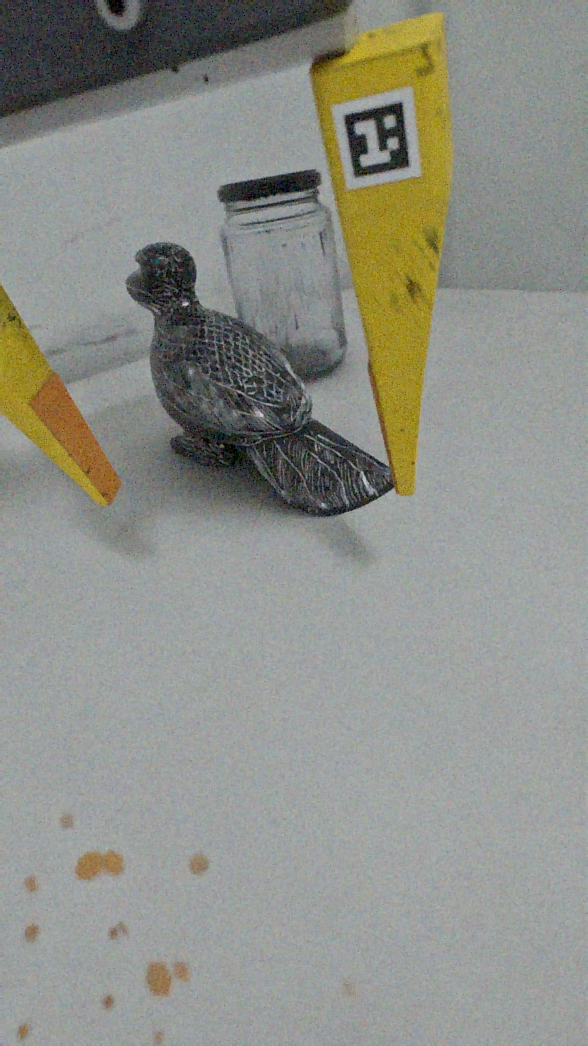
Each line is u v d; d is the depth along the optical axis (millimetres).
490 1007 111
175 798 159
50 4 84
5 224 501
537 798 144
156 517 297
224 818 152
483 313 541
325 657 195
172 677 198
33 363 164
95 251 555
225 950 126
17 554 286
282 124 645
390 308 118
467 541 239
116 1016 118
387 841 140
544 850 133
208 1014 116
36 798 165
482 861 133
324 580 231
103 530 294
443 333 504
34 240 518
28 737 185
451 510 261
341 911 129
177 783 163
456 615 203
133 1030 116
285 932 127
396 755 160
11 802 165
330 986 117
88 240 548
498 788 147
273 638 207
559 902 124
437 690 176
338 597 221
